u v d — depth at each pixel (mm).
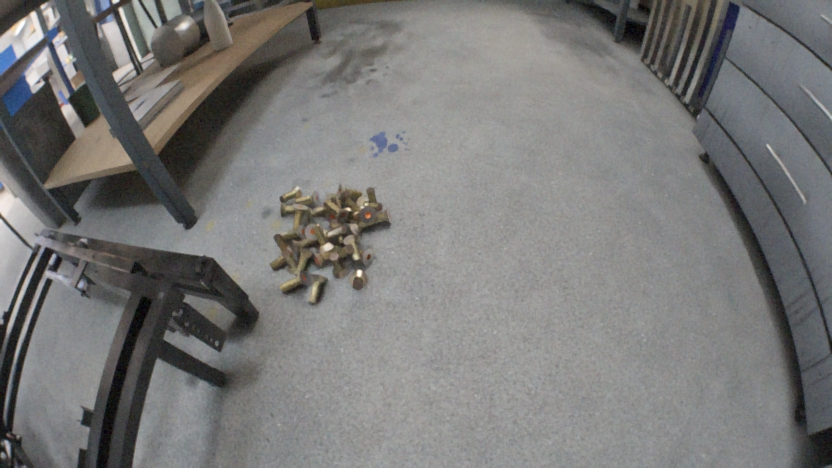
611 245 567
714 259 525
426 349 472
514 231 598
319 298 529
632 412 377
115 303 514
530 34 1291
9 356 197
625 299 496
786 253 374
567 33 1345
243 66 1247
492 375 441
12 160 400
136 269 318
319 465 362
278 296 532
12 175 414
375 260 572
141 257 375
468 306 512
